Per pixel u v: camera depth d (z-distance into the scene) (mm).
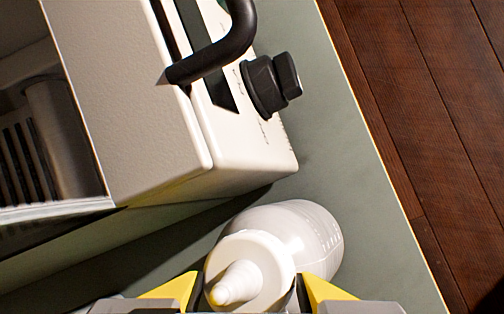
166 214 229
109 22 157
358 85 1170
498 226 1081
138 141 153
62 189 267
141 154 153
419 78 1135
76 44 160
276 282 174
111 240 248
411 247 264
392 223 267
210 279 180
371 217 270
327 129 278
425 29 1138
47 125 271
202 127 158
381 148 1149
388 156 1144
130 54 155
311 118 281
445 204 1109
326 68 280
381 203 269
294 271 183
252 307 176
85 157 273
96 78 158
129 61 155
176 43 162
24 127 305
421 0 1144
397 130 1142
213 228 293
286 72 230
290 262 181
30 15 247
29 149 303
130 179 153
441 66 1126
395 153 1141
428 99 1128
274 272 174
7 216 303
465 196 1100
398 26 1153
